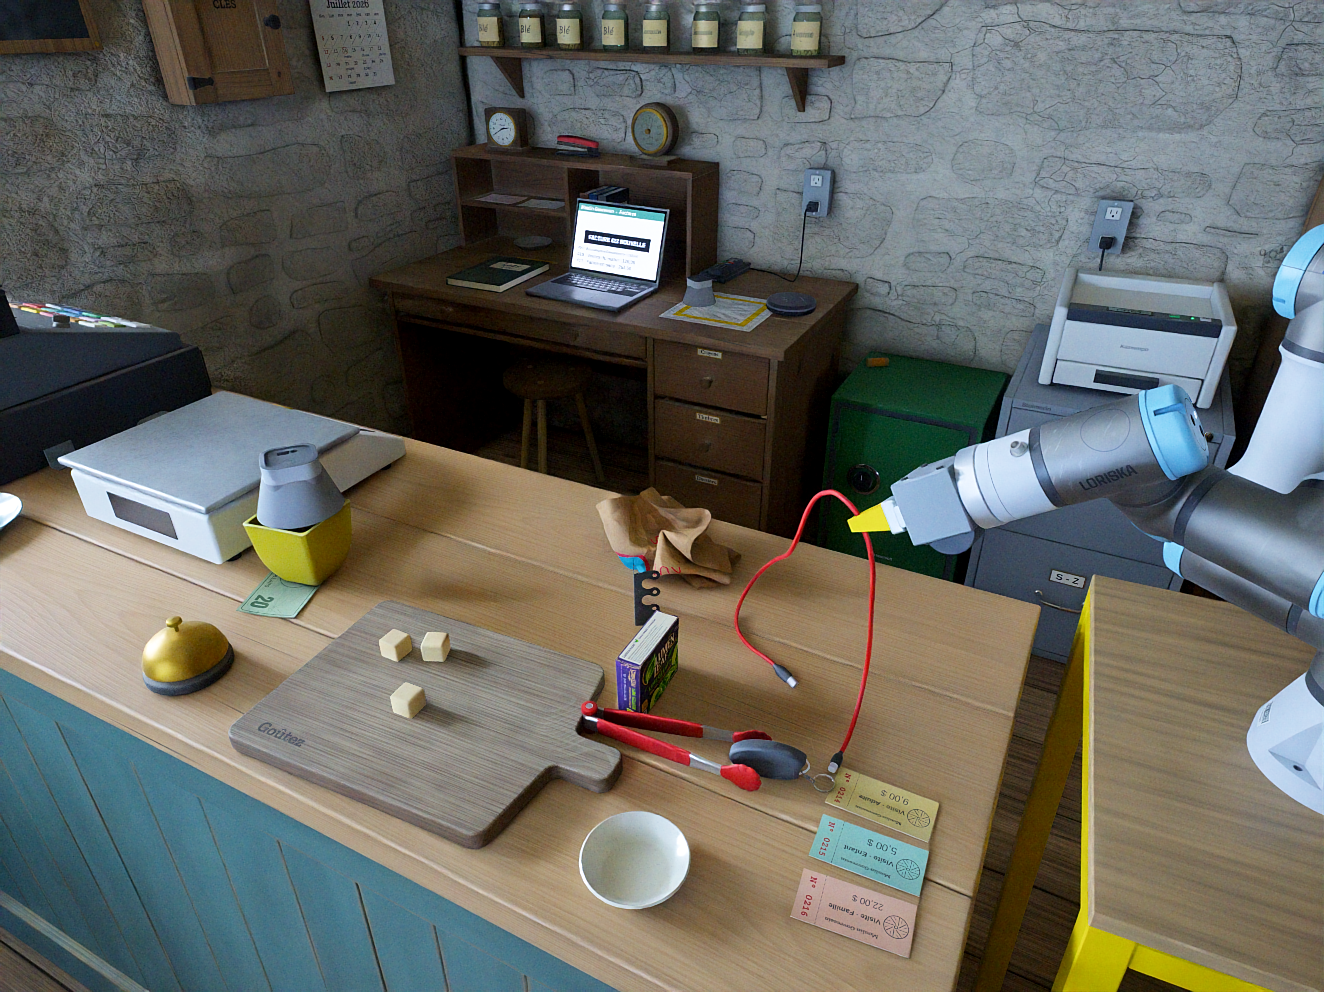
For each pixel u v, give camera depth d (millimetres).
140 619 1000
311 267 2612
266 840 936
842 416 2468
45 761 1161
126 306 2151
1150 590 986
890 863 716
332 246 2669
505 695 859
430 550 1119
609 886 693
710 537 1143
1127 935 641
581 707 831
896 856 721
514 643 927
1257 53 2032
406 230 2930
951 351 2654
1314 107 2024
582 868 689
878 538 2593
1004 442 646
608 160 2747
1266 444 718
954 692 890
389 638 902
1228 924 638
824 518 2647
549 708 843
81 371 1334
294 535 987
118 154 2055
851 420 2460
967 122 2362
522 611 1008
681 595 1033
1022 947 1619
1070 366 2043
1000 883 1733
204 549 1072
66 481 1280
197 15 2049
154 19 2023
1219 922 639
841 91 2476
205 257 2309
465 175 2994
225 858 1017
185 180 2218
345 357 2820
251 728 823
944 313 2616
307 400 2722
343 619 997
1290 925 638
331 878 900
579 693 861
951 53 2310
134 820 1105
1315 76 2003
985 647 950
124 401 1391
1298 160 2081
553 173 2996
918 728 847
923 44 2331
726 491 2512
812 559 1098
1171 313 2039
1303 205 2108
